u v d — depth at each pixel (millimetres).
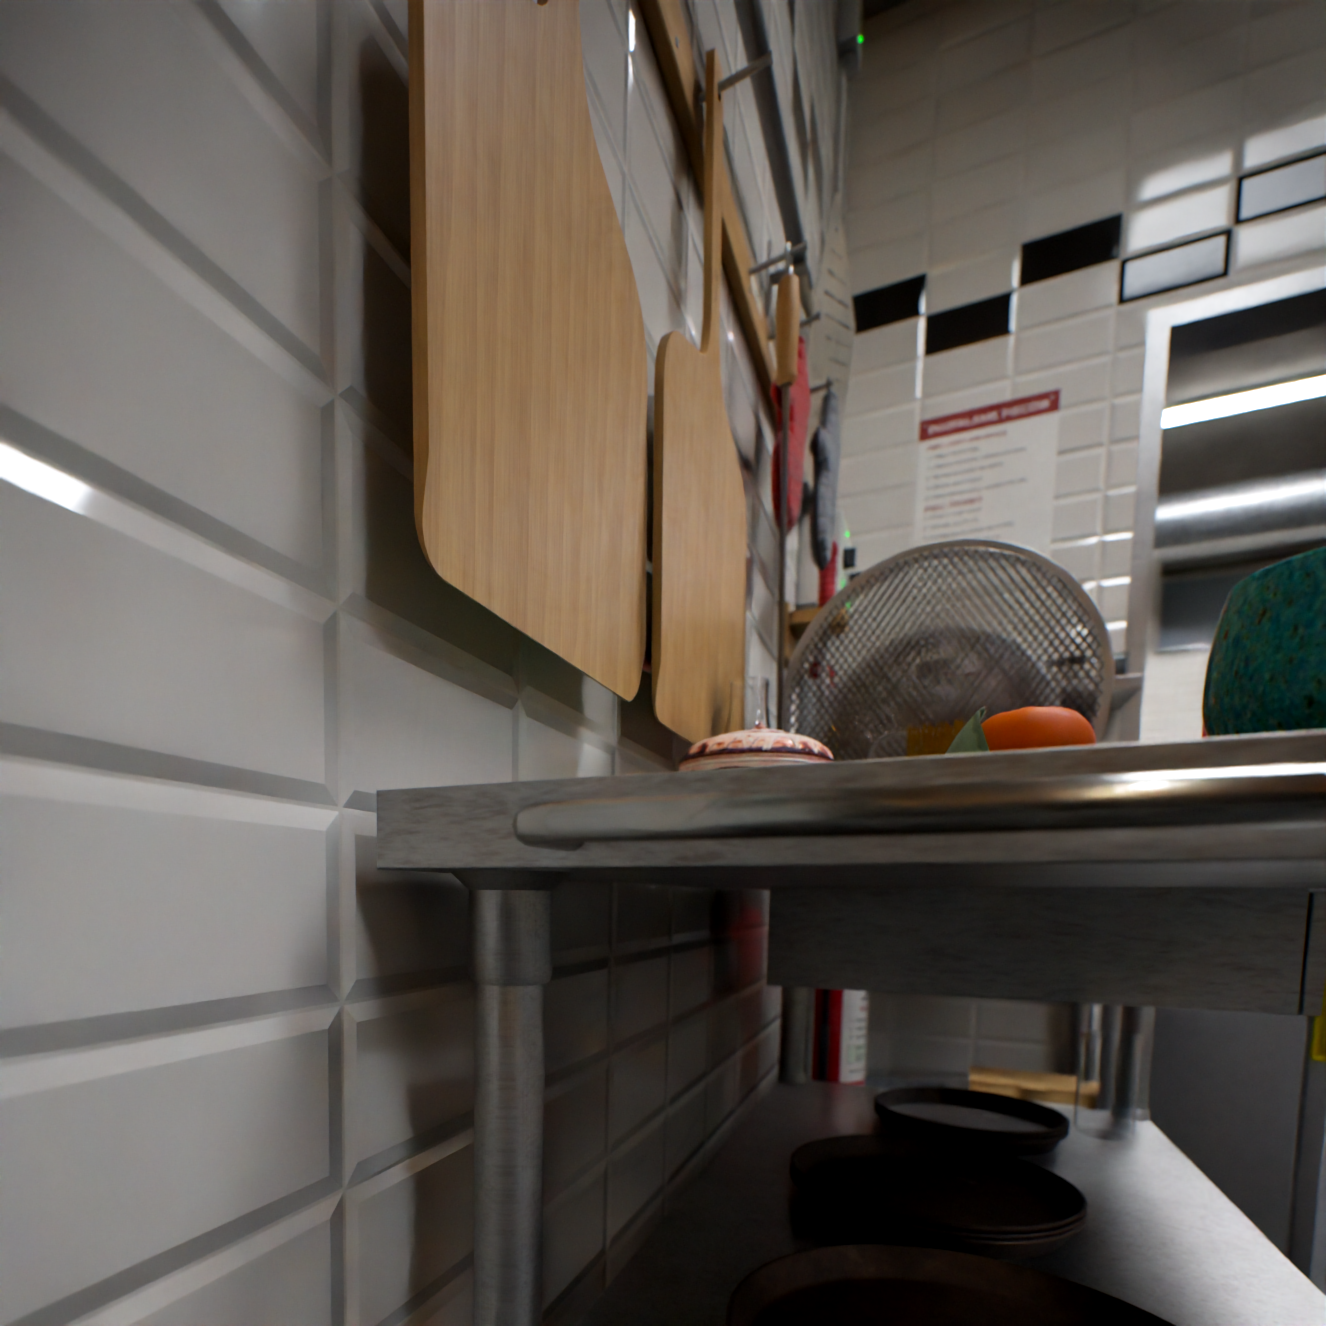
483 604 449
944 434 1987
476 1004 434
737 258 1015
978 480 1961
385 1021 452
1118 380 1829
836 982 900
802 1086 1392
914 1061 2116
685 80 796
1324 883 539
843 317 1549
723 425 895
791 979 922
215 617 333
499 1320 437
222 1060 347
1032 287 1889
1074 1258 733
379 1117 451
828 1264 660
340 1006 416
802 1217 821
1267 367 3290
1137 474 1824
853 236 2049
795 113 1402
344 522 402
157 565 308
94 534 284
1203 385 3408
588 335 556
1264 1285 684
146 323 299
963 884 677
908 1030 2118
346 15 387
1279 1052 1659
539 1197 441
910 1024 2114
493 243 439
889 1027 2138
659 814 276
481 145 422
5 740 260
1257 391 3400
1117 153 1803
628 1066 833
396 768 450
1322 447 3865
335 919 409
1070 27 1825
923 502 2017
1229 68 1710
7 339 255
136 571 300
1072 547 1888
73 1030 285
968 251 1941
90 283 279
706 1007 1123
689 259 894
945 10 1929
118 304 289
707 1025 1133
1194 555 4518
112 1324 305
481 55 418
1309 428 3711
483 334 434
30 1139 273
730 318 1067
